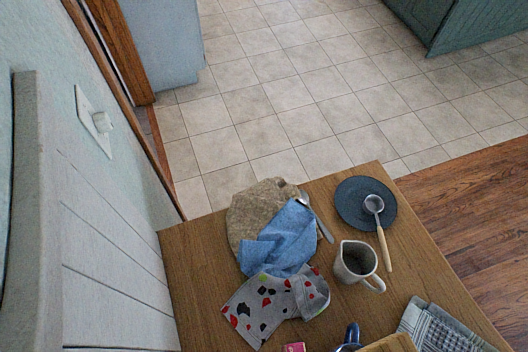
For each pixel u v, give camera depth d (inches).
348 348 23.00
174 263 26.74
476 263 64.11
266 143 78.12
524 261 64.80
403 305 25.58
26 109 11.09
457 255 64.82
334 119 82.87
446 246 65.74
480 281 62.30
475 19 90.37
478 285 61.89
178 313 24.76
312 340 24.07
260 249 26.34
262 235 26.61
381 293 26.01
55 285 8.62
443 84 90.96
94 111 20.51
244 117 82.29
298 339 24.08
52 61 16.53
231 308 24.97
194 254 27.18
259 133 79.70
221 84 88.26
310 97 86.76
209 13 105.17
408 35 102.36
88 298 11.30
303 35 100.71
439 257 27.74
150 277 20.92
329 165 75.28
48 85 12.53
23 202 9.28
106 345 11.67
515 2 91.24
